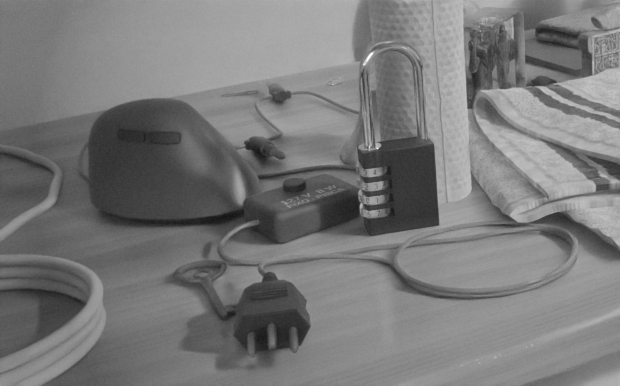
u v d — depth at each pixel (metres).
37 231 0.657
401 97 0.645
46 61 0.898
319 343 0.510
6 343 0.522
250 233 0.639
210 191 0.656
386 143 0.624
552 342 0.509
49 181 0.742
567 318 0.522
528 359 0.504
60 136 0.840
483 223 0.632
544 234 0.618
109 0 0.912
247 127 0.837
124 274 0.592
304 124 0.837
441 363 0.488
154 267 0.600
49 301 0.564
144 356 0.505
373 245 0.615
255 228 0.635
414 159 0.619
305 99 0.903
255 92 0.931
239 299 0.558
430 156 0.621
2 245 0.638
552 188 0.629
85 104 0.925
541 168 0.661
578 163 0.665
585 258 0.585
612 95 0.758
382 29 0.636
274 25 0.996
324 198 0.634
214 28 0.967
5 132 0.858
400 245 0.608
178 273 0.580
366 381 0.476
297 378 0.481
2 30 0.873
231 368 0.491
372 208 0.621
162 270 0.595
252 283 0.575
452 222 0.641
